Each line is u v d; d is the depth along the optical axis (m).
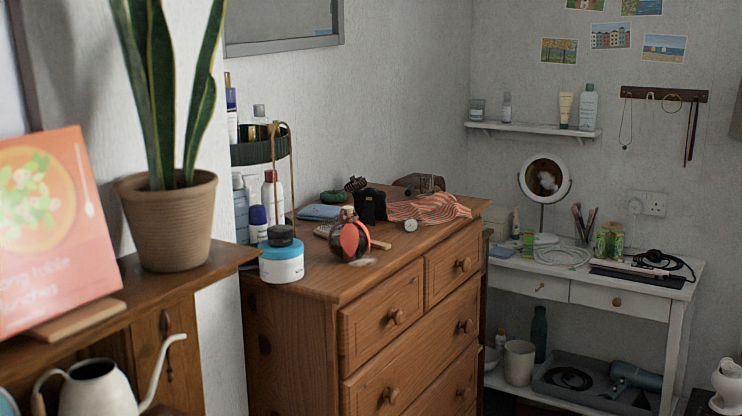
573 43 2.707
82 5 1.096
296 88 1.970
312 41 1.955
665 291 2.369
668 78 2.565
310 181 2.090
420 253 1.783
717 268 2.644
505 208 2.937
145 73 1.116
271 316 1.563
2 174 0.915
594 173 2.793
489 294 3.179
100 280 1.026
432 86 2.680
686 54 2.514
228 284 1.480
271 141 1.510
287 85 1.934
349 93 2.202
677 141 2.603
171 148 1.122
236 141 1.518
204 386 1.461
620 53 2.629
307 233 1.803
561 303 3.008
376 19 2.275
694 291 2.408
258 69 1.824
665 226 2.703
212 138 1.379
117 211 1.209
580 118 2.683
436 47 2.663
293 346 1.551
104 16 1.133
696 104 2.493
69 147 0.998
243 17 1.726
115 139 1.184
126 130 1.201
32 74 0.992
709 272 2.662
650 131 2.644
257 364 1.626
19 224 0.930
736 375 2.134
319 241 1.744
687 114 2.562
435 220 1.887
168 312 1.239
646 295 2.427
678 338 2.403
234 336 1.520
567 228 2.909
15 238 0.924
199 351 1.321
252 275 1.543
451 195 1.986
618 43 2.623
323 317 1.483
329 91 2.108
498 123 2.862
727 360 2.205
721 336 2.699
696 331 2.743
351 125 2.237
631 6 2.567
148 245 1.131
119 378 1.113
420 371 1.837
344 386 1.525
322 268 1.572
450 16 2.727
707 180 2.584
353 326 1.508
